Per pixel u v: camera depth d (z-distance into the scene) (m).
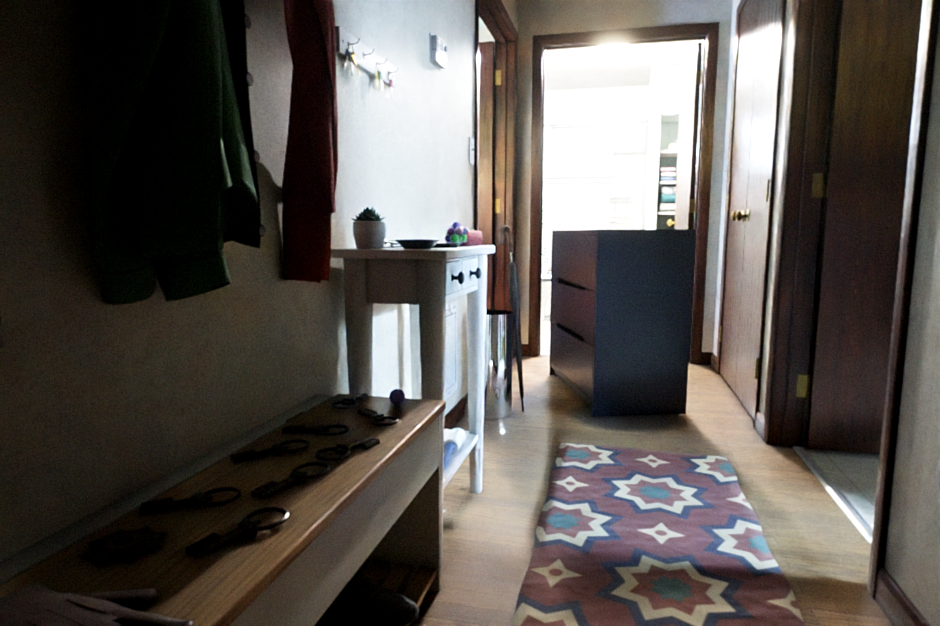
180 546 0.731
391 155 1.842
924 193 1.254
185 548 0.712
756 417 2.606
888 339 2.230
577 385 3.004
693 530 1.700
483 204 3.926
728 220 3.508
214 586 0.648
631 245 2.681
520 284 4.126
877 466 2.198
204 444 1.042
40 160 0.731
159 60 0.747
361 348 1.475
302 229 1.233
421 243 1.430
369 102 1.670
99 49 0.732
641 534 1.681
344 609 1.211
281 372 1.275
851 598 1.399
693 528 1.711
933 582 1.168
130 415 0.880
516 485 2.024
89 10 0.751
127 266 0.784
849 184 2.193
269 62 1.194
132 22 0.715
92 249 0.807
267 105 1.192
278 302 1.255
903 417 1.312
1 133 0.684
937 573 1.155
